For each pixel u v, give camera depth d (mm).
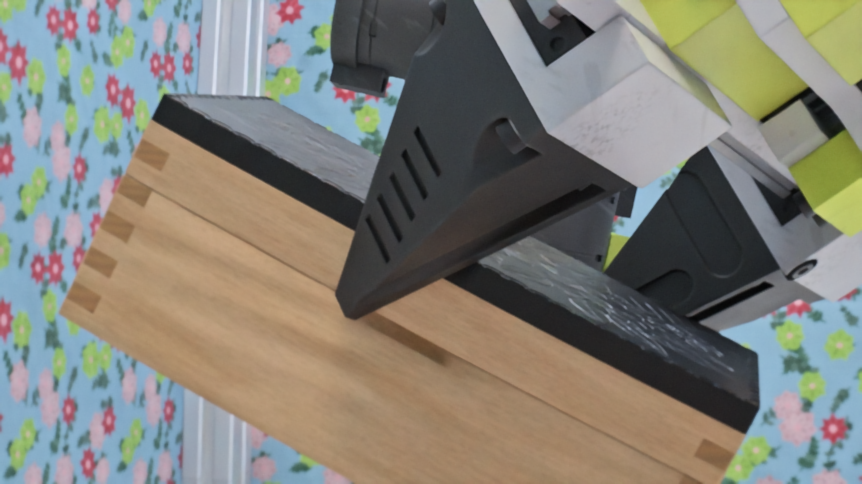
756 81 332
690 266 412
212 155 346
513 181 306
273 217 344
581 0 281
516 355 338
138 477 1196
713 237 413
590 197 325
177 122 347
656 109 301
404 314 340
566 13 294
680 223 416
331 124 1338
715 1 305
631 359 335
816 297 434
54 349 1090
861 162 342
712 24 305
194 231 346
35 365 1064
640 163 316
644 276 416
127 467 1180
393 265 324
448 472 338
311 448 341
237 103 387
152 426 1223
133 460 1190
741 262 407
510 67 295
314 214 343
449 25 308
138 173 348
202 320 345
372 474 339
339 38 761
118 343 346
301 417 341
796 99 355
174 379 344
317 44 1354
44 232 1085
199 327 345
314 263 343
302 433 341
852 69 316
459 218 312
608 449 335
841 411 1214
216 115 354
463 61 305
